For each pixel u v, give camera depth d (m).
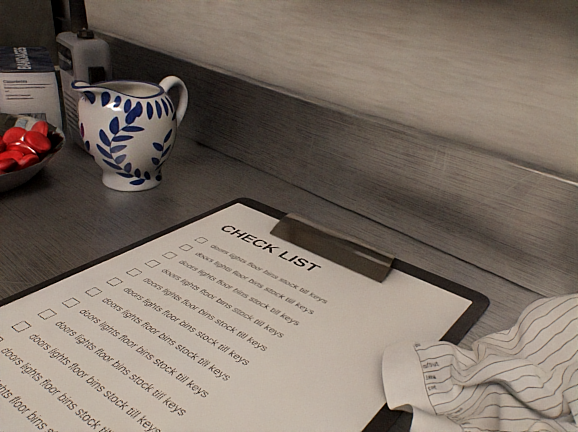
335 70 0.469
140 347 0.307
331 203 0.501
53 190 0.482
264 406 0.276
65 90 0.552
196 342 0.314
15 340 0.306
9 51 0.635
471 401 0.277
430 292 0.377
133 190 0.490
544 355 0.279
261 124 0.534
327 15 0.458
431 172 0.421
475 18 0.376
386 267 0.386
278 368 0.300
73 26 0.531
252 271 0.383
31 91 0.574
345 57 0.458
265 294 0.360
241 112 0.549
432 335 0.336
